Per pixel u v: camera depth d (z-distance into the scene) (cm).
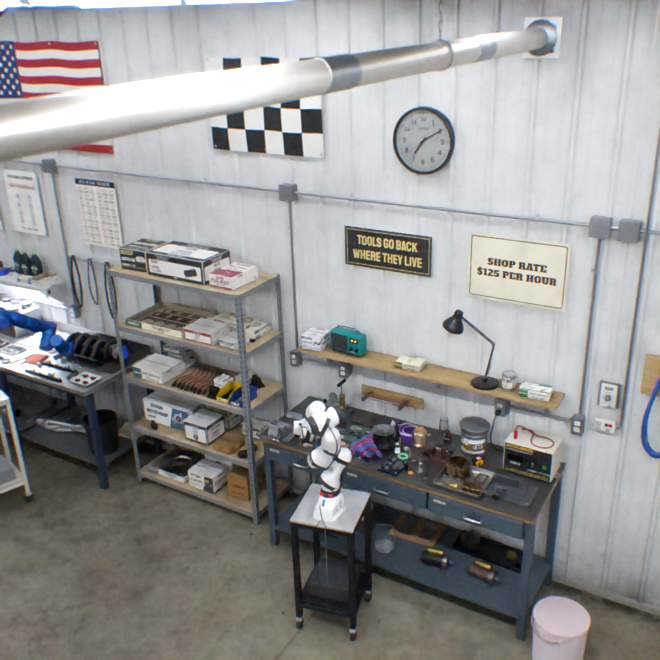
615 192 402.6
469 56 306.4
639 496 458.2
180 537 563.3
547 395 446.9
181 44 513.8
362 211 487.1
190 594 508.4
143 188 578.5
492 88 415.2
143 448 678.8
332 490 445.2
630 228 398.6
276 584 514.7
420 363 489.8
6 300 696.3
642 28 369.6
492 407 489.2
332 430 418.7
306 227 514.4
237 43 491.0
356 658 454.7
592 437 460.3
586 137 400.8
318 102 472.5
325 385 555.7
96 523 581.7
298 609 471.1
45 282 650.7
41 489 625.2
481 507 441.0
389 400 526.6
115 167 587.3
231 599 503.0
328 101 471.7
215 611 493.4
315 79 214.6
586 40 384.2
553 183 418.3
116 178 591.0
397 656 455.2
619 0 370.2
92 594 511.1
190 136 538.0
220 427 586.8
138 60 538.1
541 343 455.5
